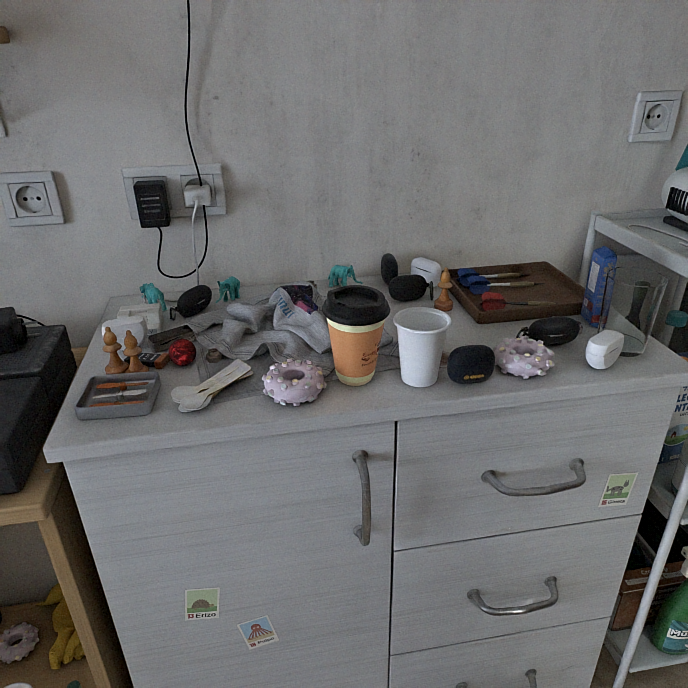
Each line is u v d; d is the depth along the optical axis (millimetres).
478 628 941
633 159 1048
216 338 839
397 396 705
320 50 874
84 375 760
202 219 960
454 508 802
